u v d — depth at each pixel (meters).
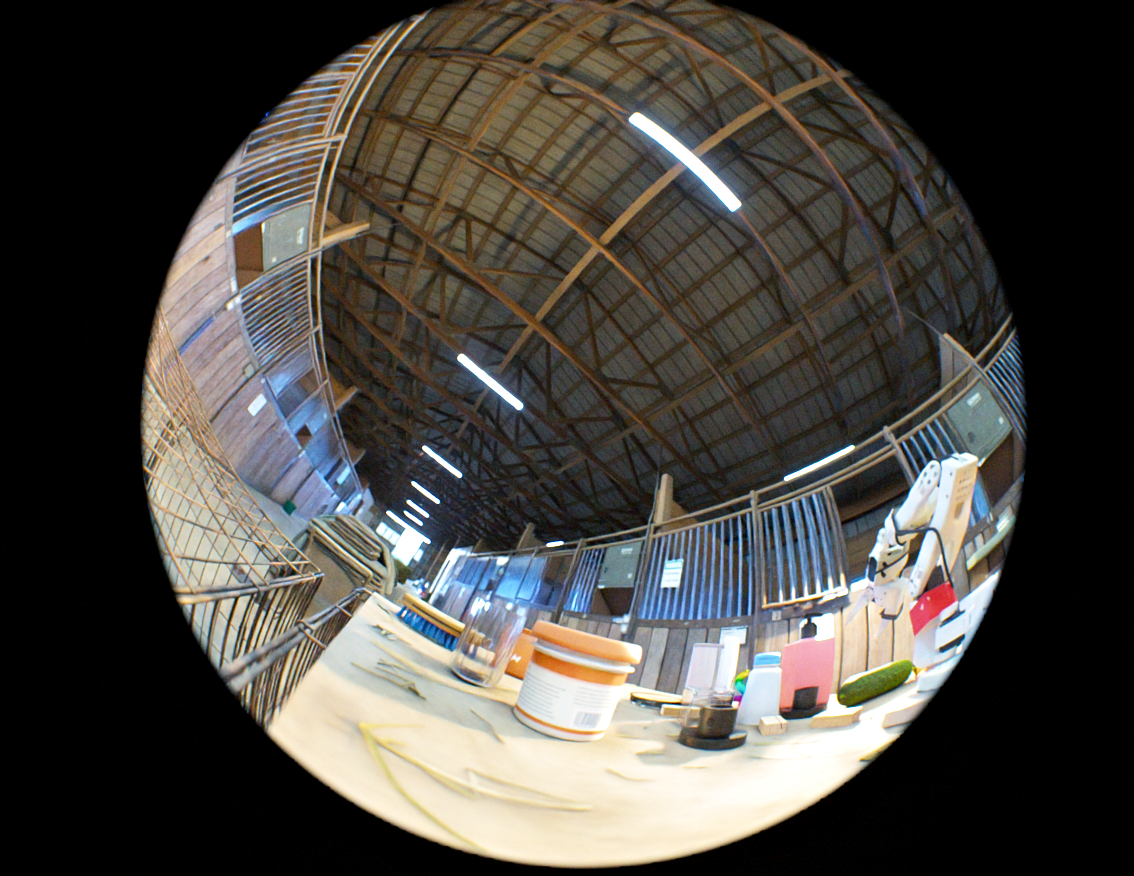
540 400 6.455
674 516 3.045
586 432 6.135
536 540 5.561
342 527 1.245
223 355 0.750
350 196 2.374
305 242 1.131
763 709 0.143
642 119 1.161
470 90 1.425
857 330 2.440
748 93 1.127
